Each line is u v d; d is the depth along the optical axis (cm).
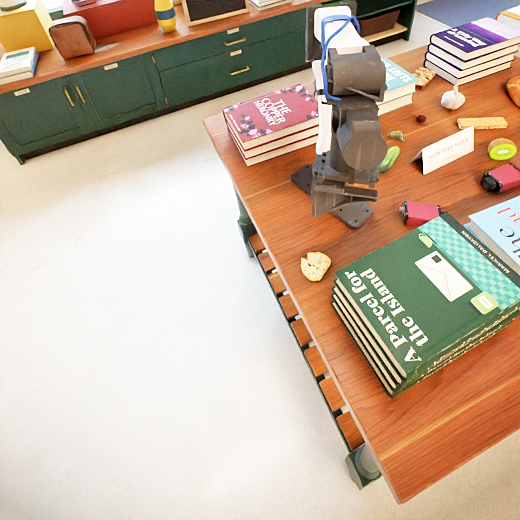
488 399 53.5
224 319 138.7
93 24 211.6
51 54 208.7
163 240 168.6
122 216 182.0
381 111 103.9
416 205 76.7
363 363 58.7
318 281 69.7
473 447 49.8
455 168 86.5
